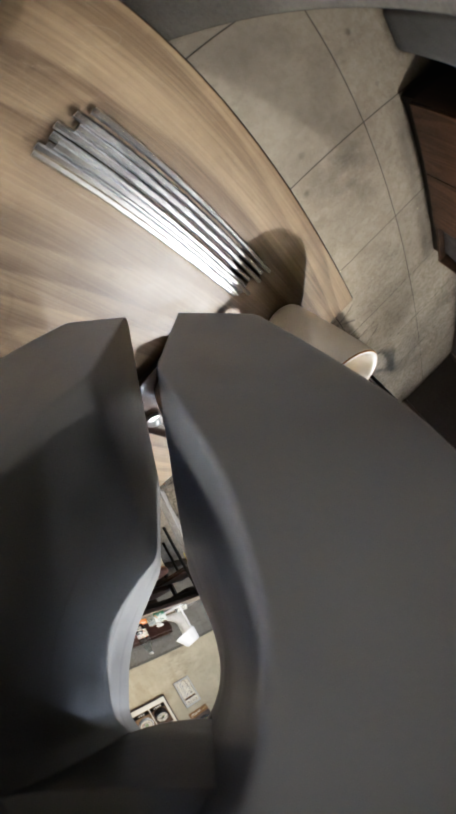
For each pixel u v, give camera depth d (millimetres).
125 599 66
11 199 164
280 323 361
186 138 185
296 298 374
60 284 231
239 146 204
